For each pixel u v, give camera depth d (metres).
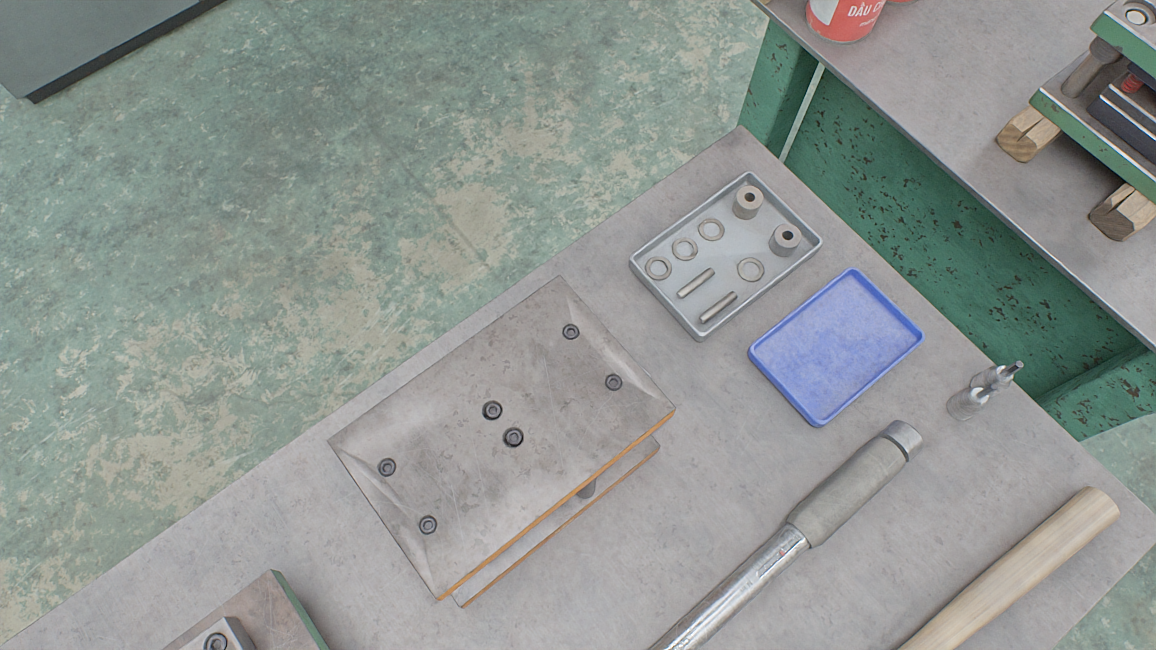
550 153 1.719
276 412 1.506
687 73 1.796
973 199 0.813
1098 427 0.788
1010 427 0.667
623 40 1.833
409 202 1.676
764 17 1.855
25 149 1.731
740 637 0.607
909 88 0.724
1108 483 0.649
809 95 1.771
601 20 1.855
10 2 1.546
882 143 0.872
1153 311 0.641
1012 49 0.740
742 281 0.716
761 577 0.598
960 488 0.648
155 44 1.837
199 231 1.653
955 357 0.691
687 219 0.730
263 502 0.648
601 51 1.822
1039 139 0.667
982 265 0.859
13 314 1.586
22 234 1.653
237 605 0.569
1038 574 0.602
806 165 1.008
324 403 1.512
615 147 1.724
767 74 0.877
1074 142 0.701
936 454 0.659
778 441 0.664
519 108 1.764
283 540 0.637
